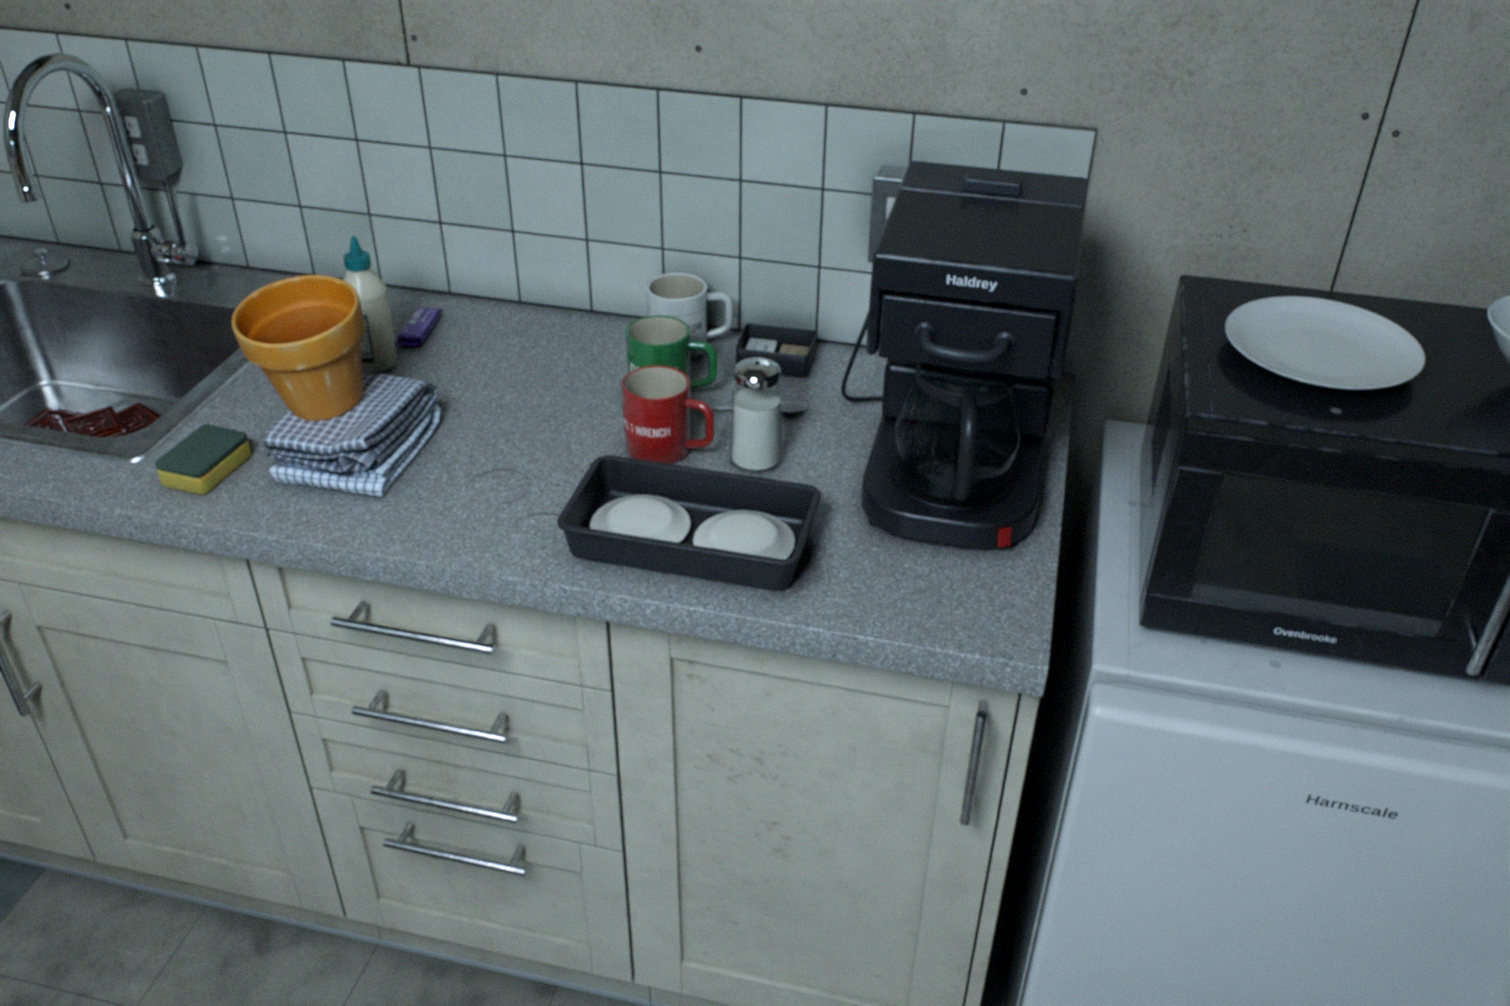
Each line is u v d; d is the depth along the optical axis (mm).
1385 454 1246
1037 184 1430
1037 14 1527
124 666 1741
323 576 1548
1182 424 1313
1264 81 1510
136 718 1802
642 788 1619
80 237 2048
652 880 1721
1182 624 1410
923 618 1363
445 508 1509
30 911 2135
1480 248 1560
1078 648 1632
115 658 1736
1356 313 1439
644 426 1548
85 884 2179
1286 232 1603
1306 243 1605
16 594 1695
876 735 1481
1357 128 1515
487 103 1753
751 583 1391
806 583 1407
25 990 2018
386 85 1773
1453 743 1317
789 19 1599
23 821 2014
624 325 1873
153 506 1505
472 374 1756
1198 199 1606
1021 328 1288
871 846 1592
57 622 1708
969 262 1270
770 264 1790
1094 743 1372
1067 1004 1632
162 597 1629
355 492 1525
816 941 1726
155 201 1975
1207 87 1529
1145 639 1431
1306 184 1565
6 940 2090
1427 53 1454
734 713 1516
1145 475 1592
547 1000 2015
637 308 1881
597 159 1762
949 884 1585
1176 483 1313
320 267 1972
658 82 1684
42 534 1626
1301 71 1495
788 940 1739
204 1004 2002
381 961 2067
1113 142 1591
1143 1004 1597
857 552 1452
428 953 2072
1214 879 1445
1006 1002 2022
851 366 1630
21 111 1648
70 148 1956
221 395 1705
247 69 1809
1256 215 1600
